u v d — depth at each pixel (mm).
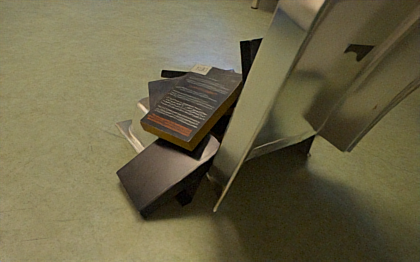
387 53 429
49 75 814
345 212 528
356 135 512
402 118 830
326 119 534
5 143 581
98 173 541
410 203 565
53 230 443
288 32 238
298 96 405
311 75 376
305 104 437
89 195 500
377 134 755
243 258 438
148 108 574
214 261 430
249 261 435
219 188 417
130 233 452
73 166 548
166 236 454
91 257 416
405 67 426
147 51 1004
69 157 565
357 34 356
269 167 599
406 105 890
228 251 445
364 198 562
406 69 426
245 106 324
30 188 499
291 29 235
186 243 448
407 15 394
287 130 480
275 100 253
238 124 344
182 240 451
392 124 802
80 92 751
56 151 575
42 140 596
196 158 450
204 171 454
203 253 438
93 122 657
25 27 1116
